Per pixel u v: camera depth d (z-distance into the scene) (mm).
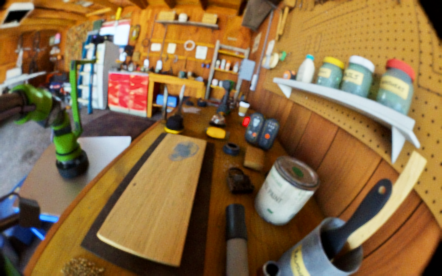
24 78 1198
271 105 941
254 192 356
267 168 471
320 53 389
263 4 1056
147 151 410
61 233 126
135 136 2119
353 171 243
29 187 251
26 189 234
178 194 277
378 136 167
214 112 934
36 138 1251
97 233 163
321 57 385
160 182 293
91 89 2327
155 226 201
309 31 450
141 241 170
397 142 104
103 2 1594
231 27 2448
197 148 451
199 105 989
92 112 2568
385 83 105
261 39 1558
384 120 113
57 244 105
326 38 340
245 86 2201
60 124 293
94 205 210
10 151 723
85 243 137
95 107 2797
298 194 223
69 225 148
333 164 323
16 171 632
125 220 192
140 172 303
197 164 380
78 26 2262
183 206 253
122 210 207
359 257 85
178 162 369
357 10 153
